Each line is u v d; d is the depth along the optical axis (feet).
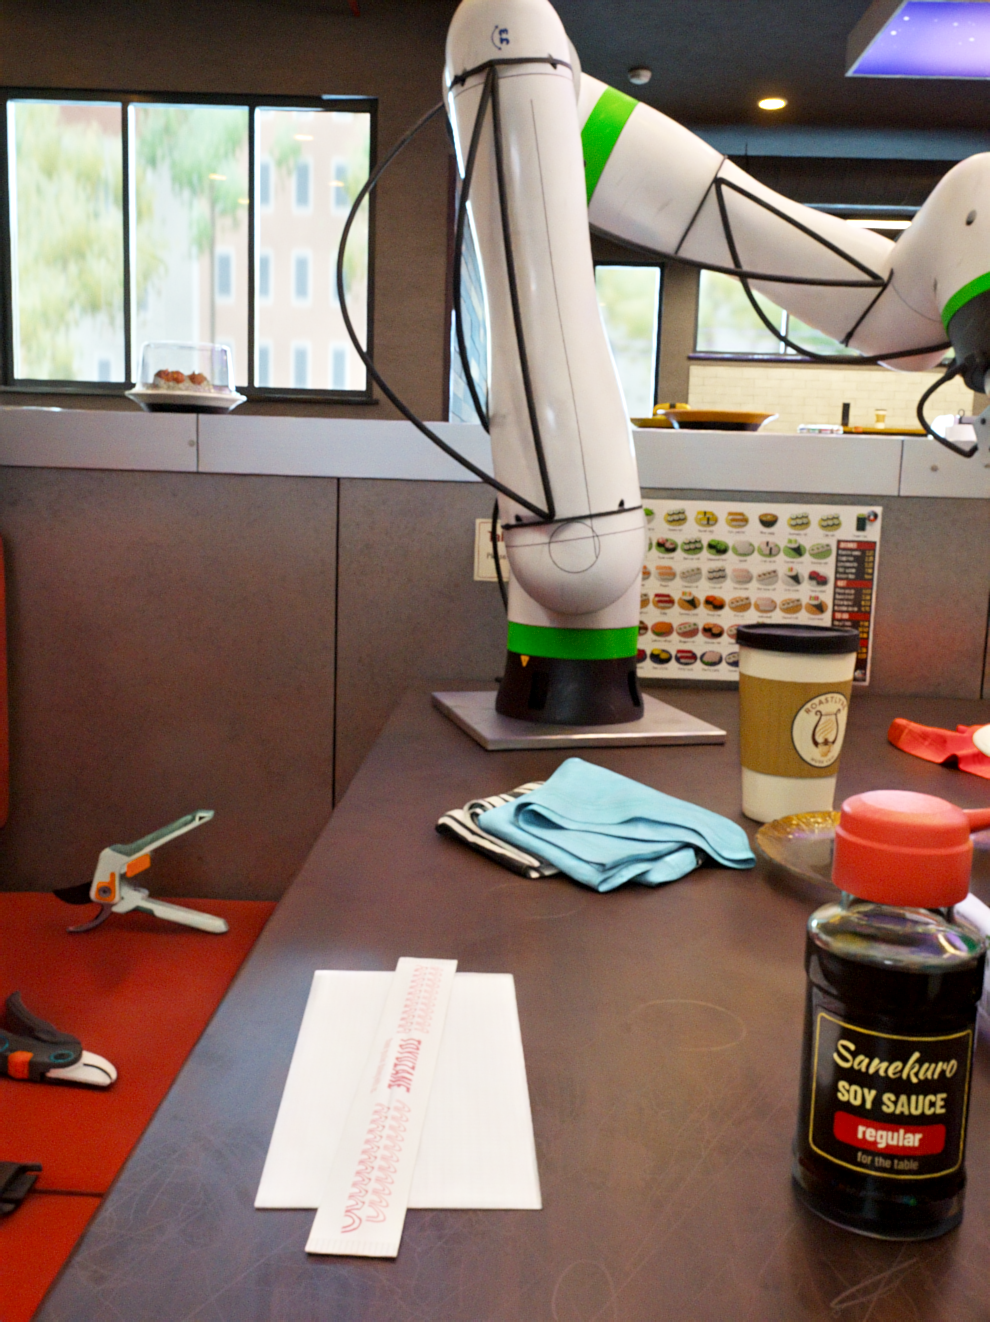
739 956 2.281
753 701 3.134
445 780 3.494
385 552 5.166
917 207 25.251
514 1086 1.768
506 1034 1.930
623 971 2.194
